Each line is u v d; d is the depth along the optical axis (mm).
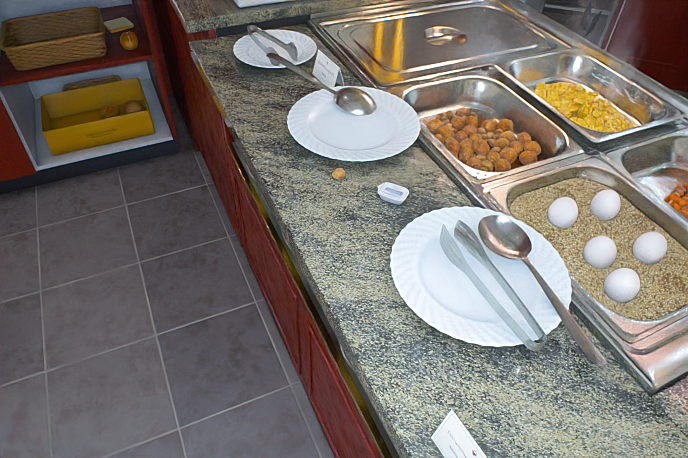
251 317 1663
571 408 576
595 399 584
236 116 974
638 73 1152
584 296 682
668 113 1000
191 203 2039
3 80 1743
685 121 1015
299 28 1265
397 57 1150
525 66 1152
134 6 2146
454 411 569
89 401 1435
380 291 687
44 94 2341
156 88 2275
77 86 2362
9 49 1710
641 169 978
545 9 2580
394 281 674
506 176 863
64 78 2334
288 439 1383
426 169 879
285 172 859
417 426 556
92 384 1472
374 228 772
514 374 605
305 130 920
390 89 1054
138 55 1897
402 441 545
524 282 697
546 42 1248
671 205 888
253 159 881
